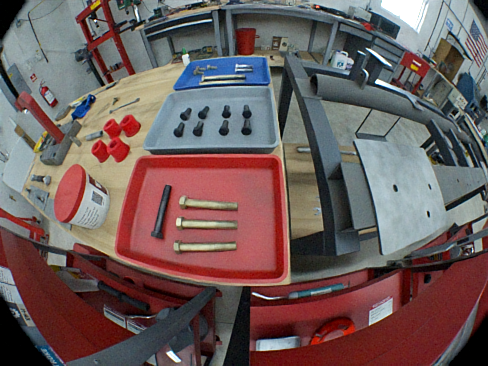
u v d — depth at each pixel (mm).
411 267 320
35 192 220
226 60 451
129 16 1132
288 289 623
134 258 171
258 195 250
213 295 577
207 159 253
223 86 367
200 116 328
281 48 1783
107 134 339
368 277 598
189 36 1687
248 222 229
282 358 114
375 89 349
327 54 1350
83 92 1570
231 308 674
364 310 331
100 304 304
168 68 509
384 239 147
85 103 441
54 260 573
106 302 320
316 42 1739
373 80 461
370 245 812
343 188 247
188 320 287
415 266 306
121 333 110
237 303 691
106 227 215
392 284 360
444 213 145
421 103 473
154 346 124
